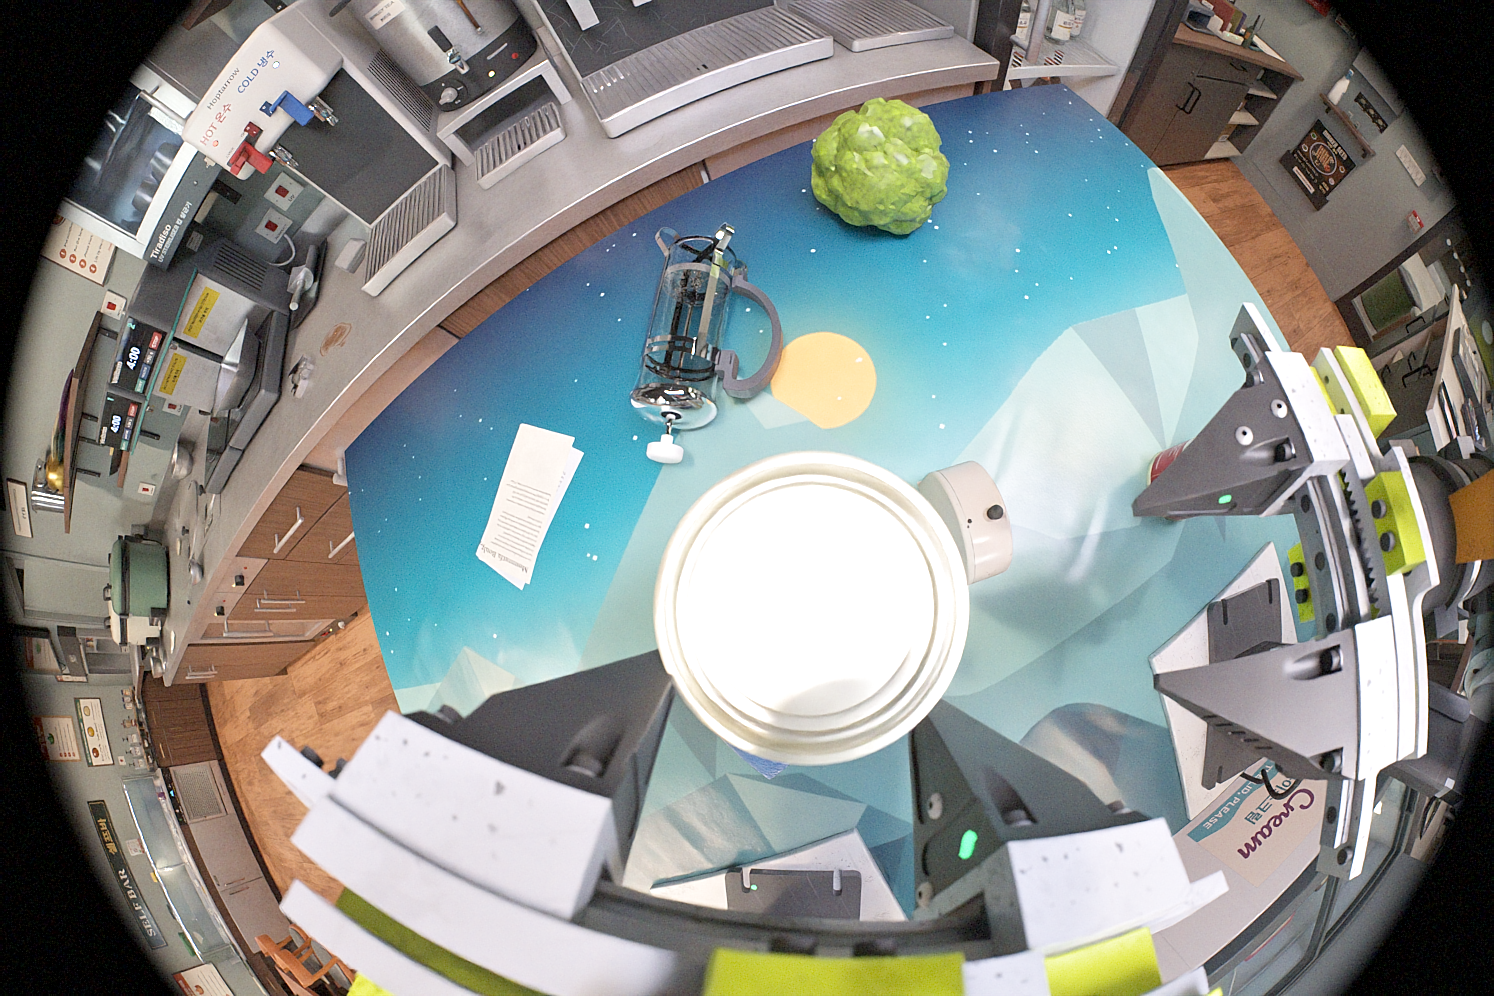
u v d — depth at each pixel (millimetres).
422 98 501
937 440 390
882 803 353
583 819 53
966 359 394
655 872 374
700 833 374
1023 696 346
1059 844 54
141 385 309
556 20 393
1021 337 388
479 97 491
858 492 106
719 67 471
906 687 95
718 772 381
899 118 290
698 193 473
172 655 755
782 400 418
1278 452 79
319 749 1573
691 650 107
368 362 559
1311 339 1000
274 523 713
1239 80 532
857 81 479
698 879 358
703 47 537
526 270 600
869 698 97
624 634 413
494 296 612
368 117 384
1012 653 353
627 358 453
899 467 392
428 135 511
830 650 102
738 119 497
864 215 378
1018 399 381
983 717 350
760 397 422
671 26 484
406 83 443
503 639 435
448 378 500
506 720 70
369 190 511
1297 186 810
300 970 683
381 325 567
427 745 55
